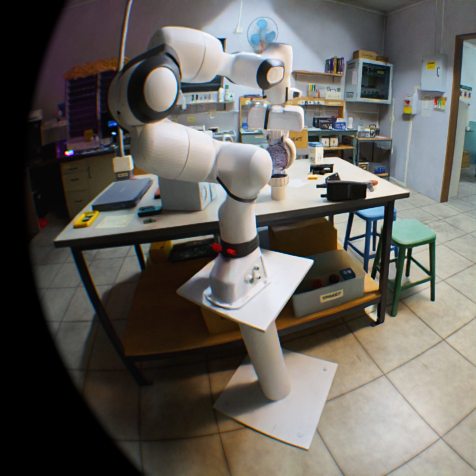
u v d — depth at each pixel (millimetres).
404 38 3651
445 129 3214
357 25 3711
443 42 3044
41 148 936
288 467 544
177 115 2544
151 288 953
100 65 1585
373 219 1668
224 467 453
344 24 3586
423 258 2080
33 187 1059
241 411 704
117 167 888
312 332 1240
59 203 1478
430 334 1303
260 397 797
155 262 1248
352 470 582
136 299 837
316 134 3182
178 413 573
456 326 1363
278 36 3085
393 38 3868
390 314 1445
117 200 631
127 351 560
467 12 2657
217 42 437
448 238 2447
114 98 258
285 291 677
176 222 650
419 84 3510
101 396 388
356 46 3810
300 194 1019
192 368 814
